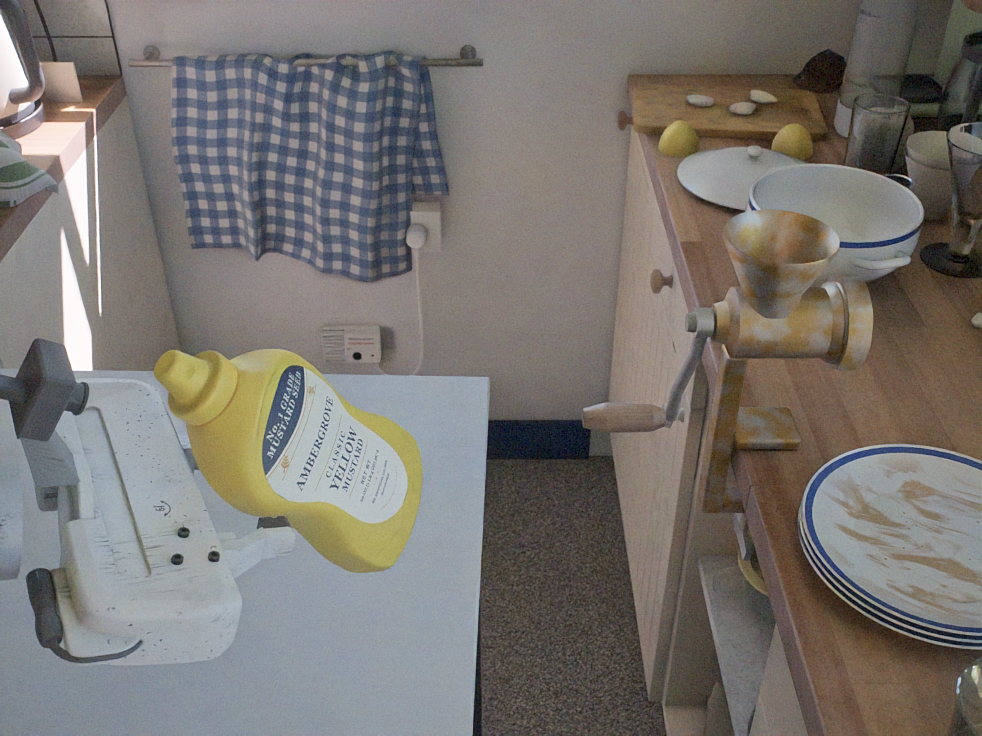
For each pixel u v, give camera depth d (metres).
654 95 1.622
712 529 1.353
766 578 0.865
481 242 1.925
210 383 0.547
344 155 1.745
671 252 1.319
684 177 1.390
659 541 1.489
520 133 1.800
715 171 1.373
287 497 0.576
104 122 1.656
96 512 0.530
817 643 0.778
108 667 0.757
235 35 1.701
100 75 1.734
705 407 1.266
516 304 2.004
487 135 1.802
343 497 0.606
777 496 0.907
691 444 1.294
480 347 2.063
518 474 2.178
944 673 0.756
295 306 2.007
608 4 1.671
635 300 1.734
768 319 0.872
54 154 1.482
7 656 0.765
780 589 0.824
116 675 0.752
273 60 1.673
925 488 0.884
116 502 0.545
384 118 1.732
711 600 1.314
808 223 0.879
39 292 1.417
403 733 0.713
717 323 0.887
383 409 1.002
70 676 0.751
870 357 1.076
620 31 1.697
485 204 1.879
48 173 1.446
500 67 1.732
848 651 0.772
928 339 1.103
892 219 1.227
